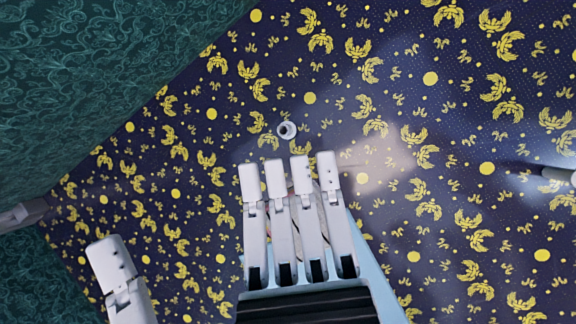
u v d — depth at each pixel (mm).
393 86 290
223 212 368
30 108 240
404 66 284
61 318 412
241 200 358
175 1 228
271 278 366
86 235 433
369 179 315
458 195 296
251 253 118
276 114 325
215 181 361
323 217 317
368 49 288
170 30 258
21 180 349
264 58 315
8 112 229
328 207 124
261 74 319
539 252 289
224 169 355
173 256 402
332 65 299
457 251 308
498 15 257
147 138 372
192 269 398
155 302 428
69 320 419
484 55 266
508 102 269
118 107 329
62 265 455
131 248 417
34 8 164
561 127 263
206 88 338
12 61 188
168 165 373
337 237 116
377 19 281
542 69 258
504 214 289
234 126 340
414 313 334
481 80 270
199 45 313
